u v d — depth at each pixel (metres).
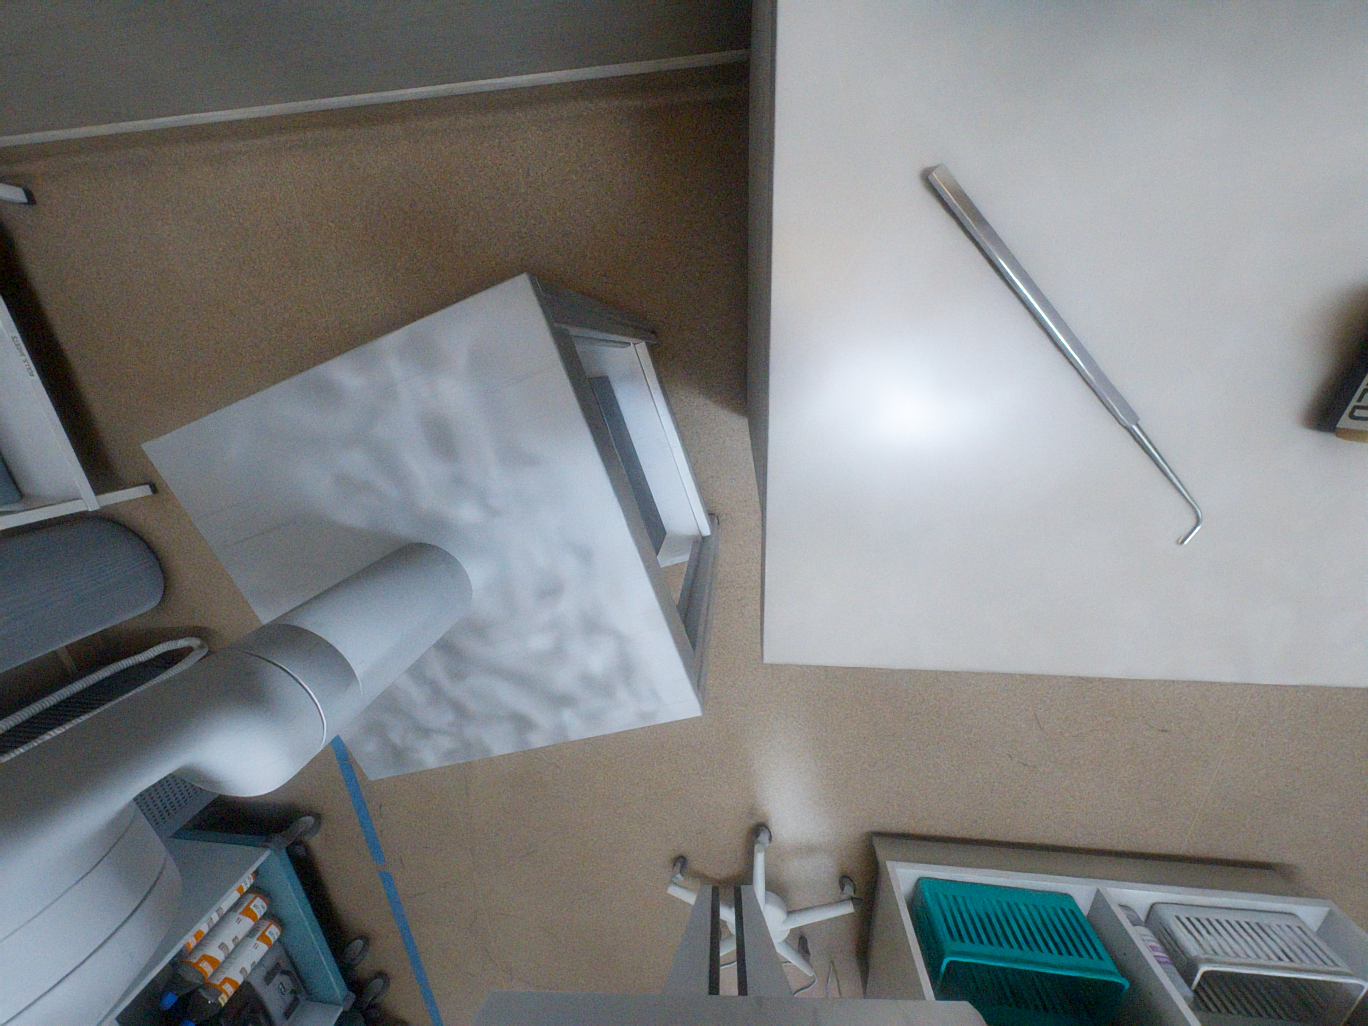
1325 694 0.955
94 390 1.055
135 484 1.127
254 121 0.790
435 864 1.473
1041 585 0.190
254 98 0.731
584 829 1.341
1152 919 1.035
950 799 1.154
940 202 0.152
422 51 0.637
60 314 1.004
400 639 0.354
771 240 0.162
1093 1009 0.982
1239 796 1.056
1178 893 1.021
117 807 0.196
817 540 0.195
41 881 0.173
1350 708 0.958
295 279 0.921
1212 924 1.016
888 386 0.172
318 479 0.429
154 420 1.063
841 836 1.236
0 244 0.968
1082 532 0.181
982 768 1.112
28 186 0.922
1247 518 0.173
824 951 1.394
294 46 0.618
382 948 1.664
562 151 0.797
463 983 1.678
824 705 1.106
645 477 0.808
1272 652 0.188
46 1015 0.172
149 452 0.441
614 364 0.755
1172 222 0.147
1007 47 0.138
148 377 1.029
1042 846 1.169
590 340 0.539
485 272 0.875
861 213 0.156
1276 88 0.134
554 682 0.475
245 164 0.862
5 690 1.147
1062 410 0.168
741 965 0.097
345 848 1.499
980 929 0.986
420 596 0.384
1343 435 0.152
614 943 1.499
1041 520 0.182
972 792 1.139
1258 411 0.161
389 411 0.399
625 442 0.751
